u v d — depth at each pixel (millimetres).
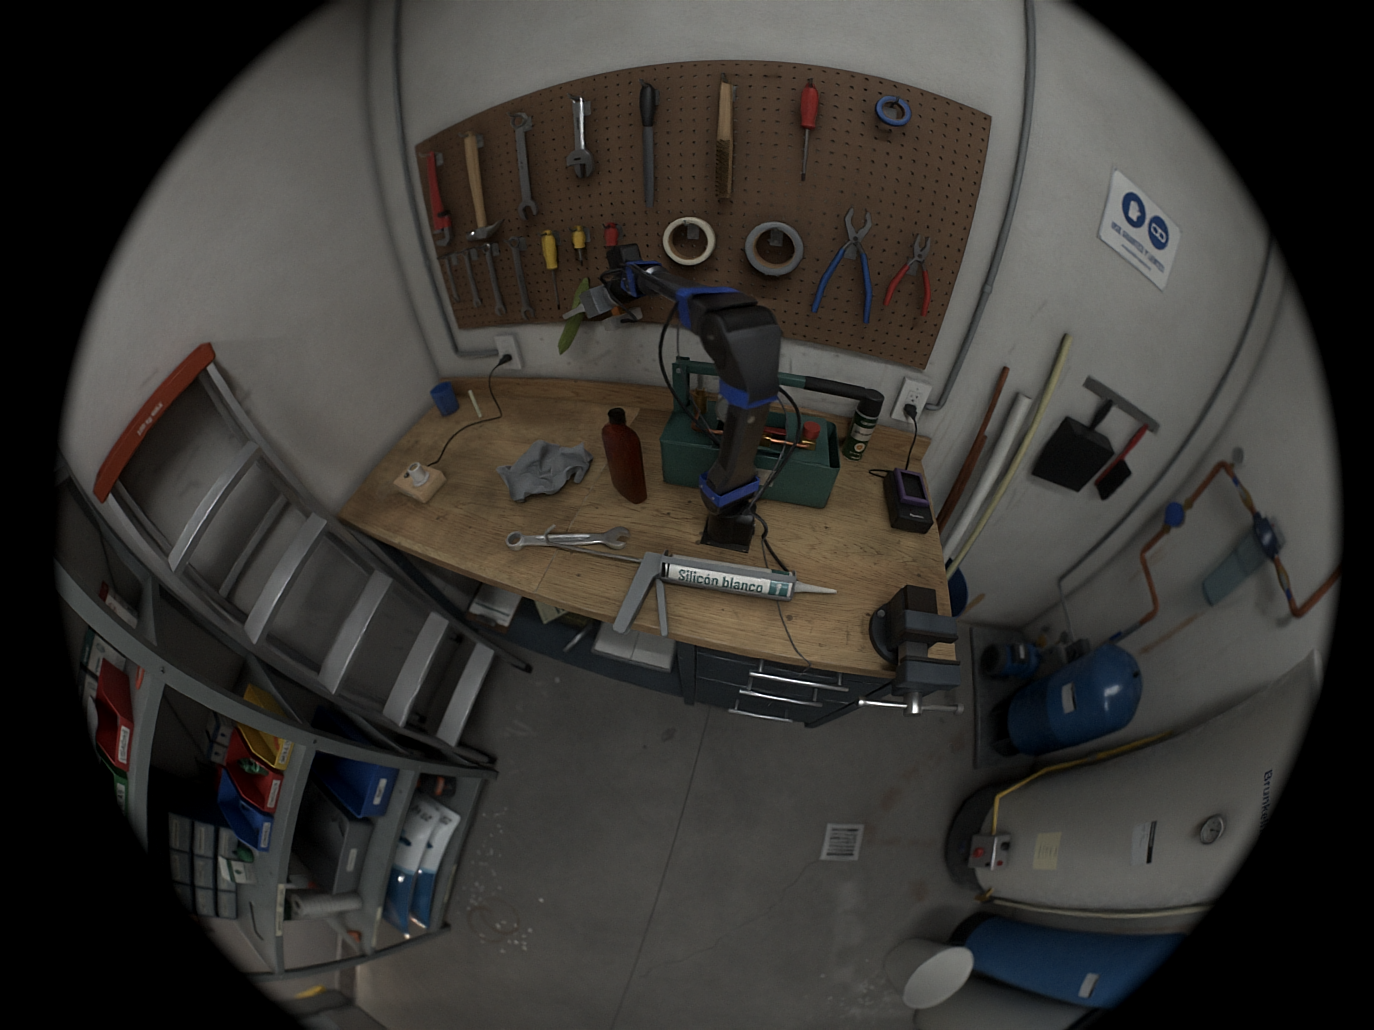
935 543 714
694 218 547
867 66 237
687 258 623
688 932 737
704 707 1318
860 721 1257
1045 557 1021
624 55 288
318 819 454
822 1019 389
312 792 484
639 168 500
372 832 505
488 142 434
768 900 820
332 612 762
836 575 668
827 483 704
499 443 913
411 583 1126
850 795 1069
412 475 743
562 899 792
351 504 776
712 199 537
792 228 526
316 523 569
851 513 765
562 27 208
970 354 640
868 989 466
